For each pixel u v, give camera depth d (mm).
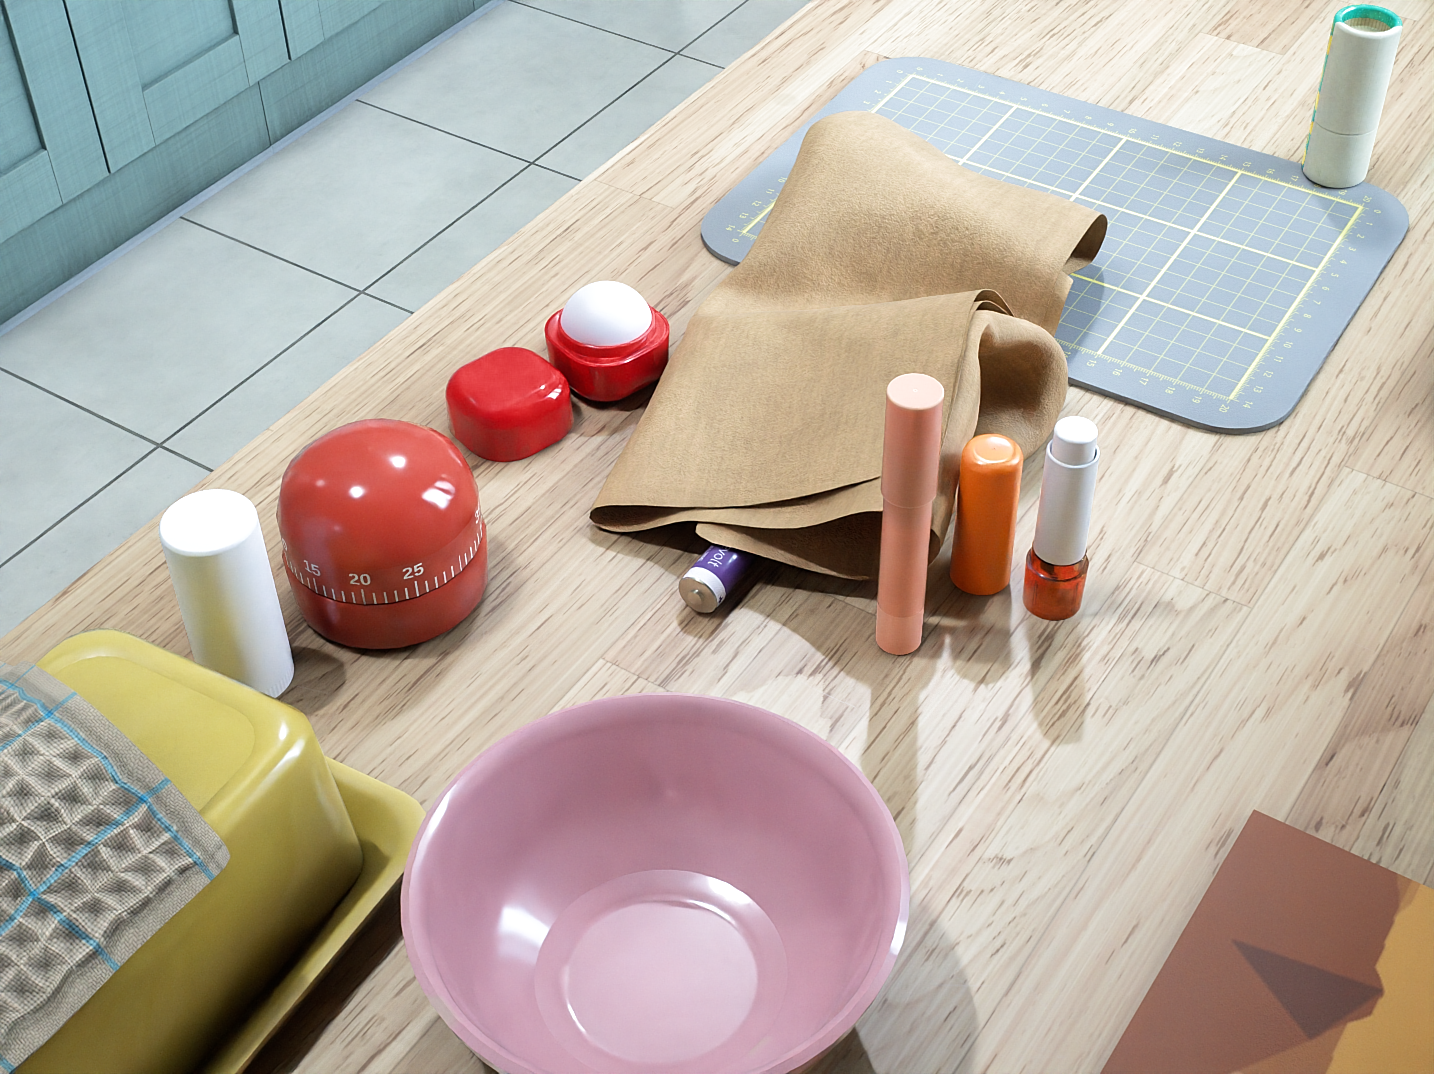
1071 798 555
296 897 505
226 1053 482
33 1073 433
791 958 503
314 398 693
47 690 471
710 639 603
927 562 576
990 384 664
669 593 618
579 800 522
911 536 562
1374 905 522
